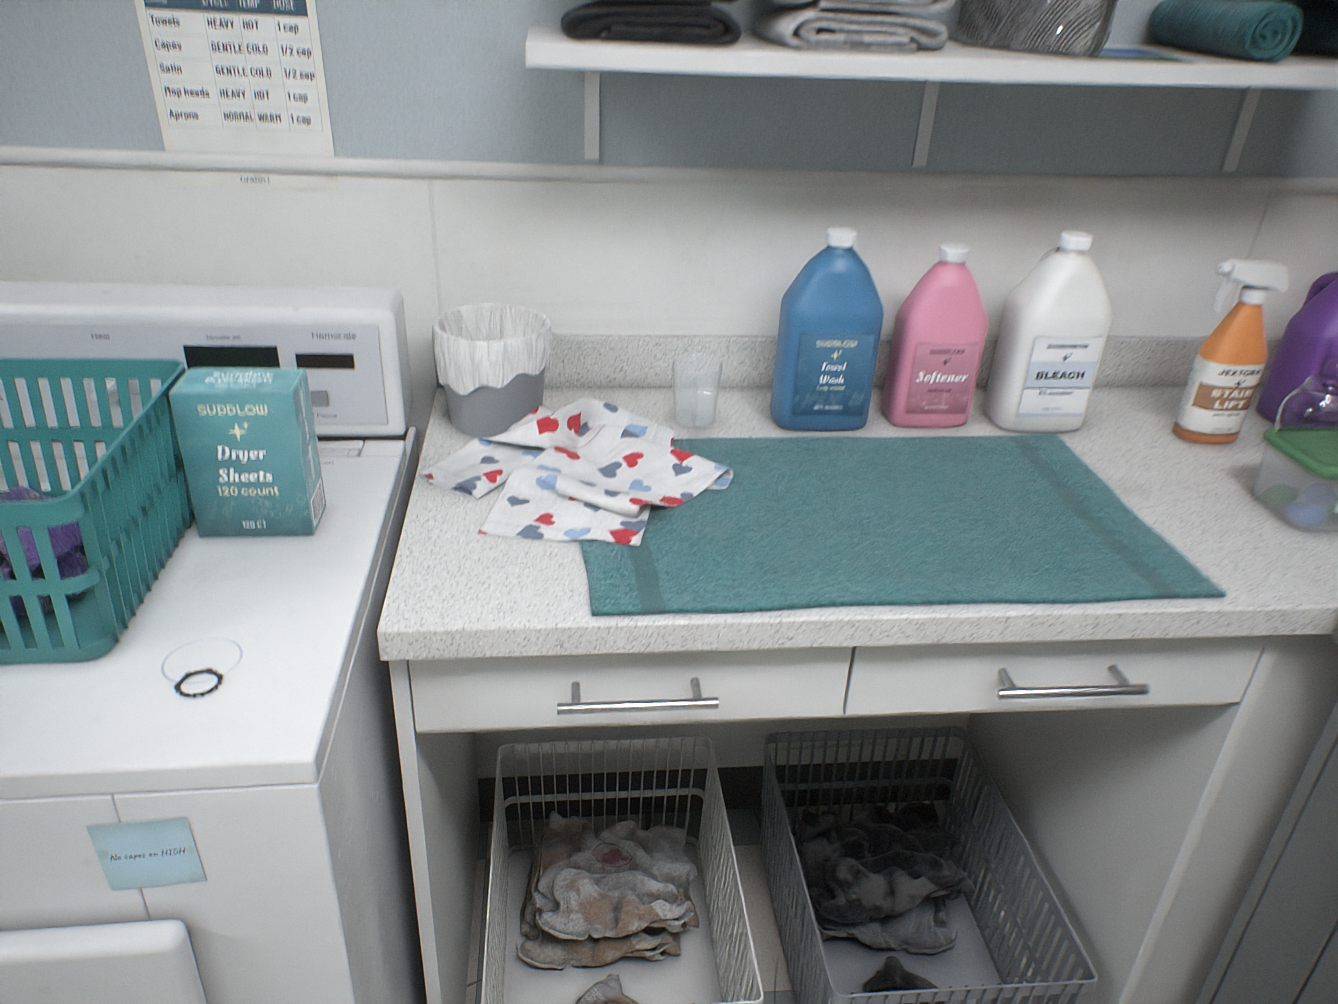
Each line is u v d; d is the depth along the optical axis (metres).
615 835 1.771
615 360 1.499
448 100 1.316
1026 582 1.086
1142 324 1.580
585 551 1.101
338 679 0.903
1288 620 1.083
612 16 1.109
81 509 0.839
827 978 1.398
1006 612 1.043
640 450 1.281
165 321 1.217
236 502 1.075
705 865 1.817
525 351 1.289
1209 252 1.532
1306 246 1.544
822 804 2.021
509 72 1.307
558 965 1.665
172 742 0.821
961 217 1.465
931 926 1.722
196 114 1.294
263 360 1.248
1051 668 1.124
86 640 0.925
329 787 0.864
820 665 1.088
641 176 1.381
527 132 1.345
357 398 1.286
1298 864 1.209
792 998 1.651
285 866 0.866
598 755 1.909
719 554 1.110
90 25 1.237
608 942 1.653
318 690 0.883
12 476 1.122
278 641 0.941
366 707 1.032
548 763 1.906
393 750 1.197
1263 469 1.367
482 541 1.120
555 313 1.472
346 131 1.322
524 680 1.056
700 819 1.974
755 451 1.340
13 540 0.828
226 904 0.880
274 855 0.858
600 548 1.108
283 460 1.056
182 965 0.869
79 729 0.831
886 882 1.702
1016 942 1.639
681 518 1.176
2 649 0.889
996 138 1.414
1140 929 1.394
